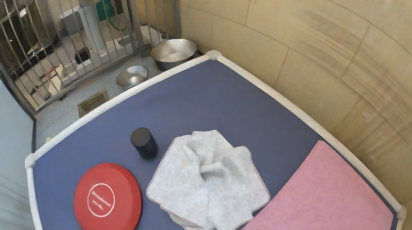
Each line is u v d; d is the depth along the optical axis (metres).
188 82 0.513
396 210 0.224
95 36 0.742
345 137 0.459
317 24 0.361
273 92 0.489
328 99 0.459
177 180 0.289
